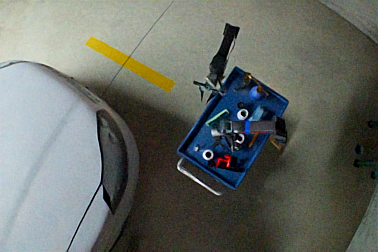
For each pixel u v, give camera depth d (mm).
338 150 2286
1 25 2489
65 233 1229
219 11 2548
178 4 2553
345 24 2597
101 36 2456
